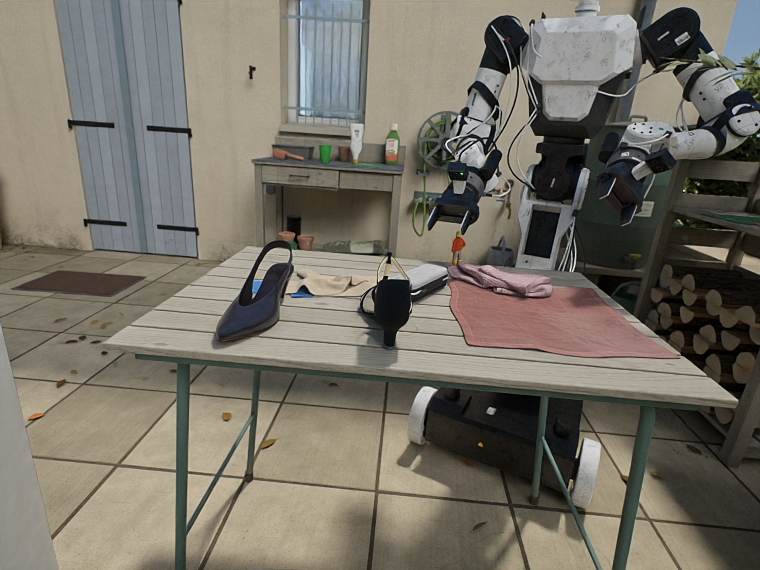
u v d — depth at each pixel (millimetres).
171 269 3217
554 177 1305
